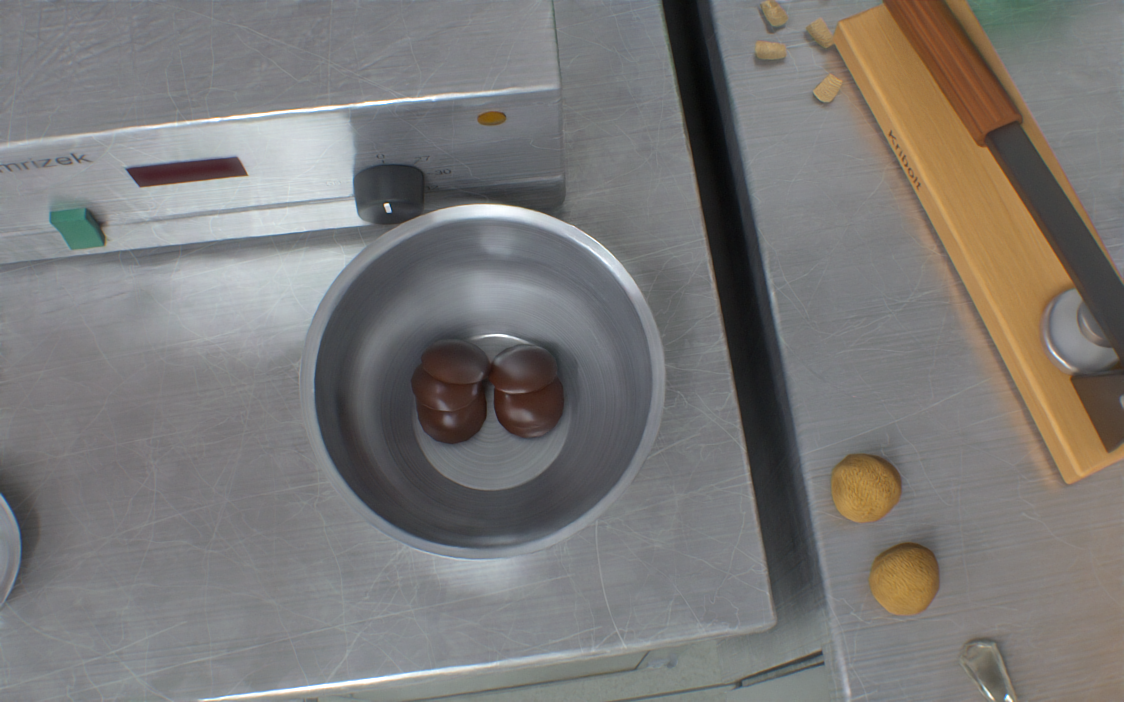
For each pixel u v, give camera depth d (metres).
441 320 0.682
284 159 0.605
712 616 0.653
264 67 0.569
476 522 0.648
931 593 0.631
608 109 0.725
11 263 0.706
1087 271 0.623
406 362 0.679
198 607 0.657
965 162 0.688
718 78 0.751
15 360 0.692
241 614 0.656
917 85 0.700
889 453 0.673
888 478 0.644
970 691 0.641
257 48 0.571
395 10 0.575
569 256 0.648
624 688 1.497
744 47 0.734
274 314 0.696
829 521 0.665
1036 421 0.668
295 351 0.691
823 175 0.713
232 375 0.688
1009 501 0.666
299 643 0.652
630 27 0.738
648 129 0.721
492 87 0.565
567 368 0.682
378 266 0.641
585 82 0.729
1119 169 0.713
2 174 0.586
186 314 0.697
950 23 0.674
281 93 0.565
